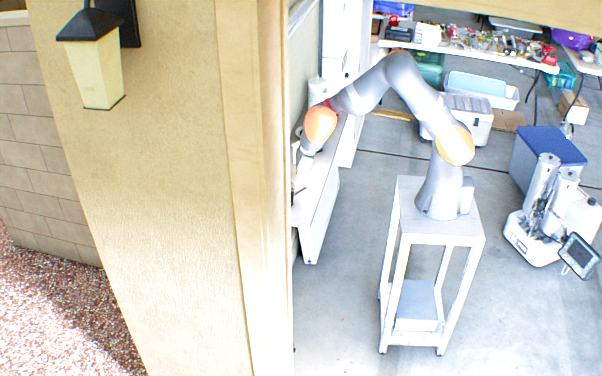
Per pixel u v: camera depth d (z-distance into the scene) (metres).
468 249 3.387
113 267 1.816
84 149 1.458
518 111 5.024
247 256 1.564
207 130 1.298
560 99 5.034
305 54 2.819
